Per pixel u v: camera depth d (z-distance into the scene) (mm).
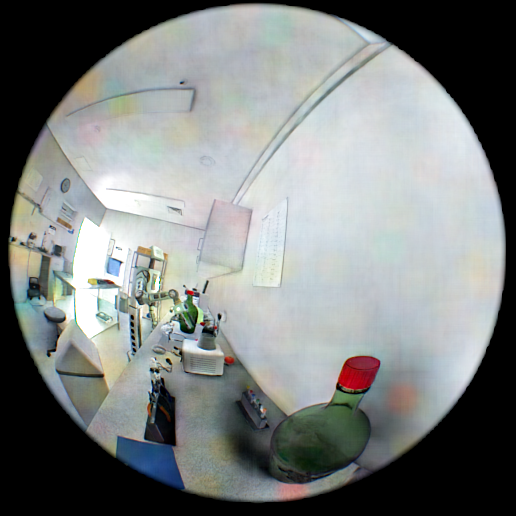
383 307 203
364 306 251
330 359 276
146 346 546
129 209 2970
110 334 1222
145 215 3375
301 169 627
